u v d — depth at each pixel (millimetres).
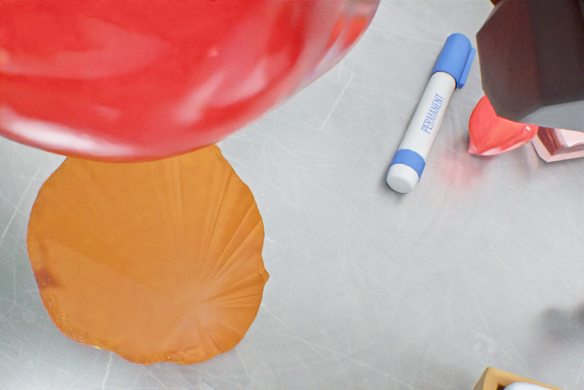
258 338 224
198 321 201
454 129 302
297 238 249
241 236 218
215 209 215
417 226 266
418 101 306
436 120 280
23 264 213
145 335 190
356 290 244
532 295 264
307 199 259
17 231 219
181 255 204
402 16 339
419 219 269
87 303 183
